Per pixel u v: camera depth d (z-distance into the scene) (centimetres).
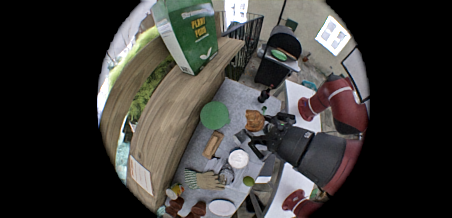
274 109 49.5
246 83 162.5
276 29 73.7
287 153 9.7
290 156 9.0
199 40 13.6
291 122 16.0
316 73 204.3
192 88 17.6
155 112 14.7
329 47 122.1
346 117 10.6
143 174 7.1
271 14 152.8
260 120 20.1
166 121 14.1
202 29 12.3
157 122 13.8
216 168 34.6
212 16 11.9
